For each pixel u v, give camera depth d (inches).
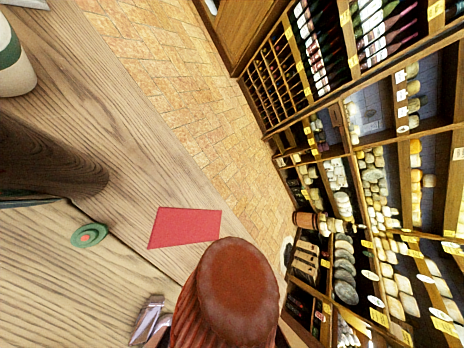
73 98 6.29
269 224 64.98
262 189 65.39
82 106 6.47
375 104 45.75
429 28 26.83
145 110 8.52
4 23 3.79
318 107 47.12
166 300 7.73
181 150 9.89
